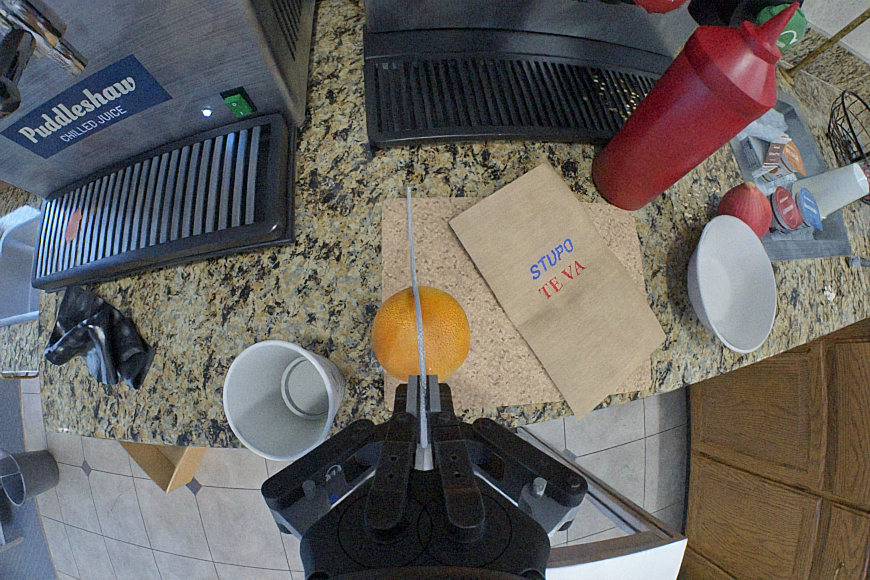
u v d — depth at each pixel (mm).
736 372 825
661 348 292
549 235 284
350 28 338
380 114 303
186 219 251
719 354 292
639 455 1149
